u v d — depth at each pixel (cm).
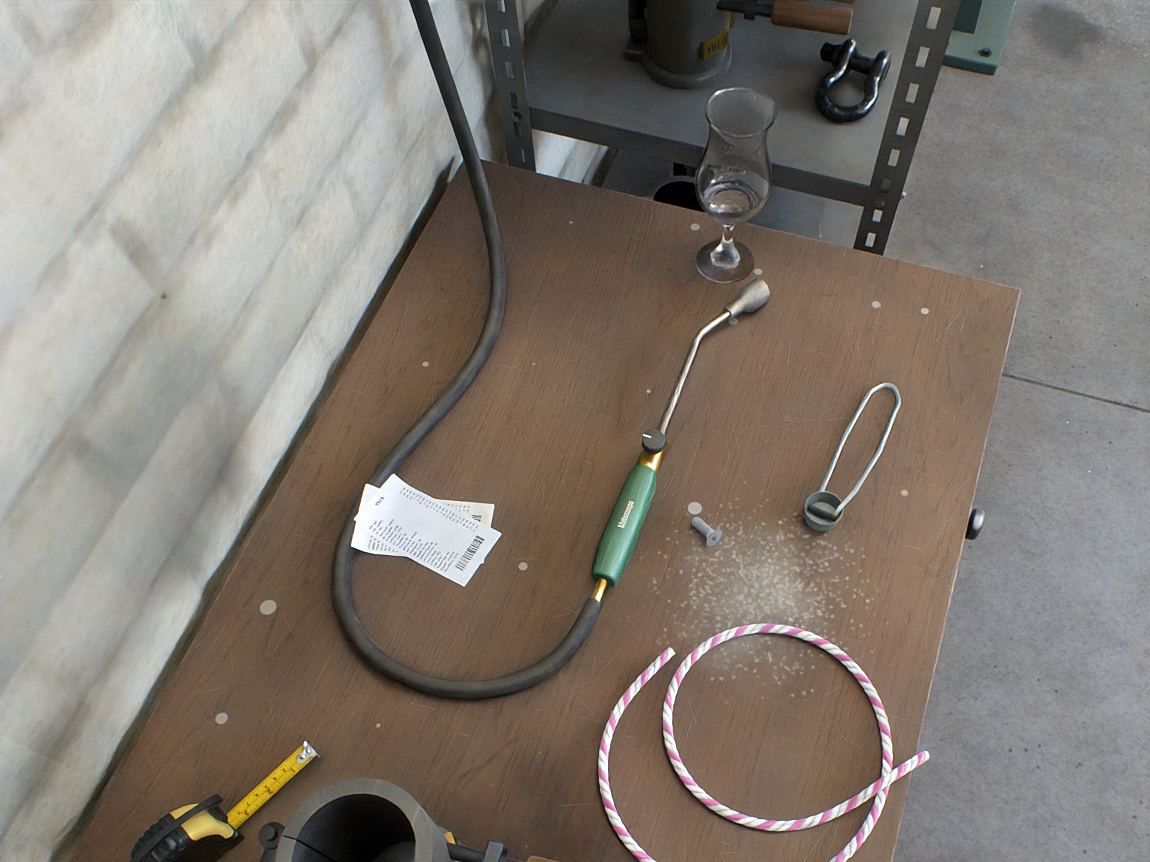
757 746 81.6
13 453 62.6
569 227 105.1
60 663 73.1
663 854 78.0
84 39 59.1
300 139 82.2
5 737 69.3
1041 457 197.7
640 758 81.2
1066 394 204.0
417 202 105.4
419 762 81.1
